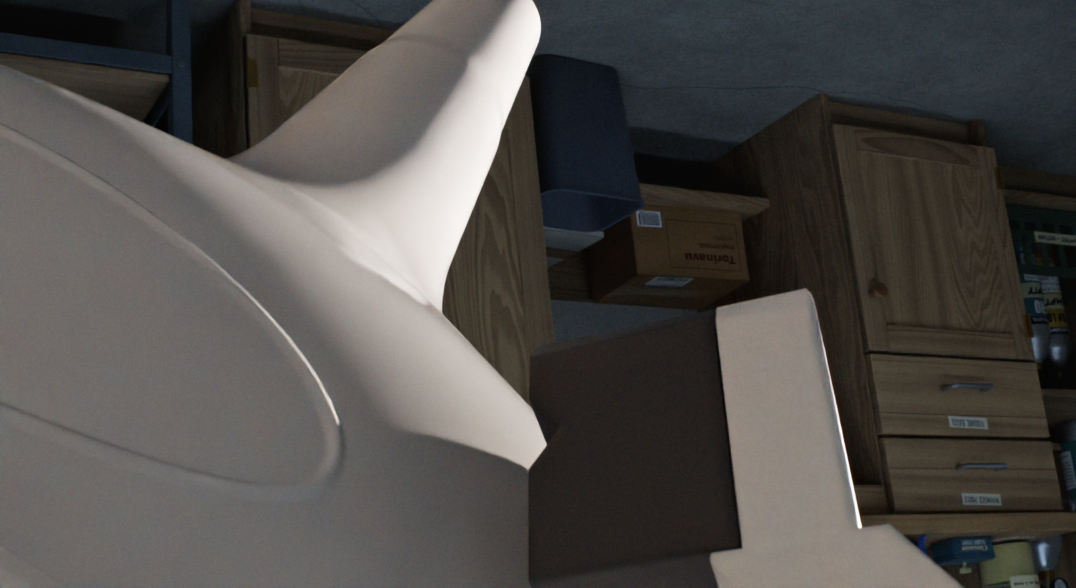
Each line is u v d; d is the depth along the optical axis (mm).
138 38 2521
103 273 72
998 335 3011
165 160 84
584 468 70
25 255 71
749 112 3068
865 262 2891
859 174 2956
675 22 2656
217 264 77
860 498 2732
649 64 2809
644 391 73
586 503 69
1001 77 3017
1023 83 3056
